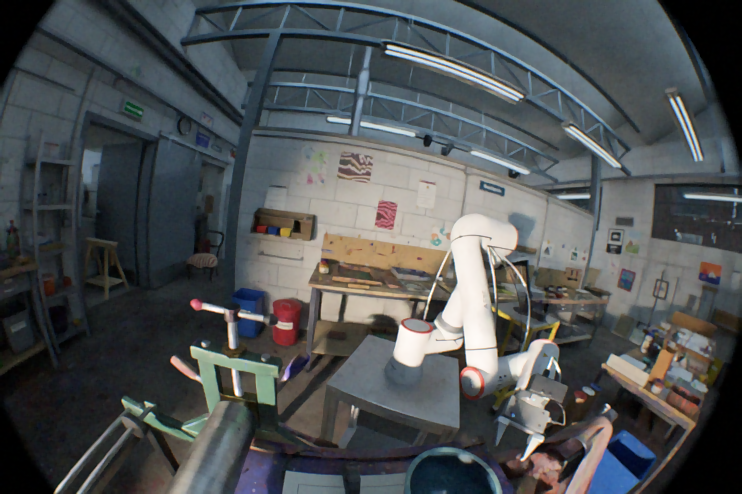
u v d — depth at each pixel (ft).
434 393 2.109
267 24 8.382
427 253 7.866
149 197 7.136
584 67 5.400
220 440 0.813
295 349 6.629
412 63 5.244
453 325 2.305
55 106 1.906
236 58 10.403
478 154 11.430
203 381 1.155
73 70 1.951
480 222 1.764
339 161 7.150
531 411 0.929
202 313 7.277
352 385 2.149
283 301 7.039
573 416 2.313
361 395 2.009
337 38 6.557
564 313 9.202
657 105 4.209
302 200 7.246
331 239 7.503
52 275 2.545
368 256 7.696
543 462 1.268
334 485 0.949
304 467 1.050
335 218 7.429
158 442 1.274
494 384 1.254
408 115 18.308
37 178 1.727
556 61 7.436
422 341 2.226
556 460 1.145
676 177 4.985
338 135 6.983
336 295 7.824
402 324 2.375
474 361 1.385
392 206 7.523
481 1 4.779
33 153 1.691
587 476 1.019
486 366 1.319
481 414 4.391
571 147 13.232
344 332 7.047
